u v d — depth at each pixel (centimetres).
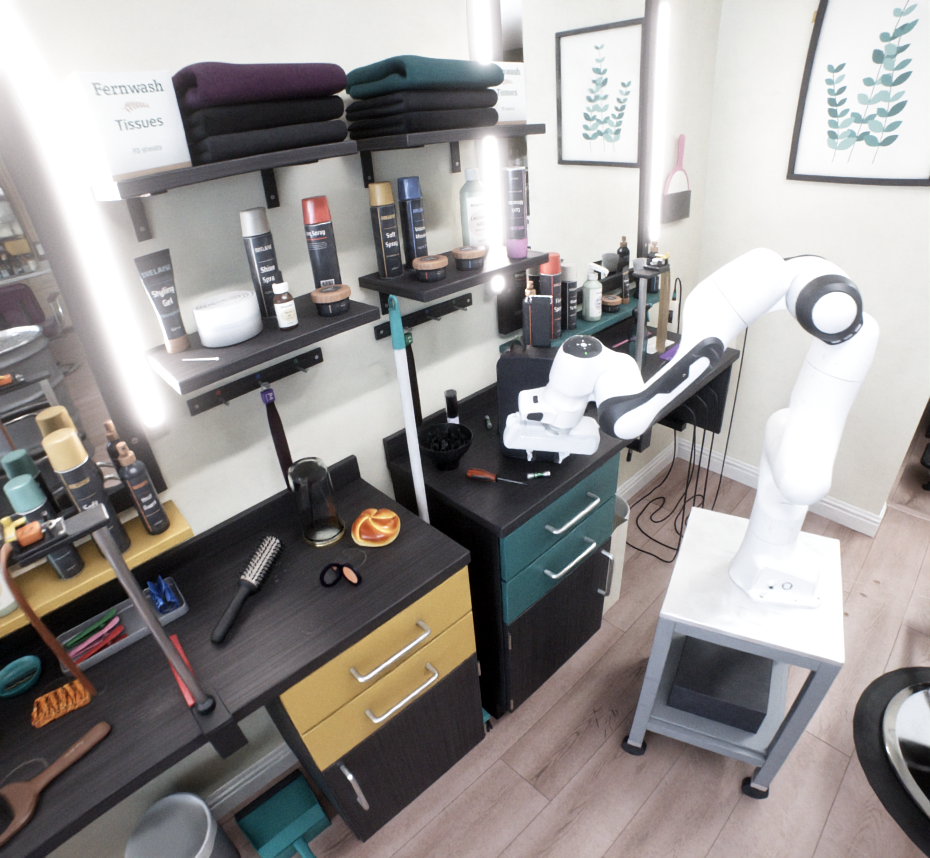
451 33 105.2
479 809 137.6
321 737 95.8
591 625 168.2
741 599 112.5
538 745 152.8
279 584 102.4
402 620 100.2
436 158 115.5
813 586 107.0
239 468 109.8
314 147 74.4
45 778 68.1
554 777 143.7
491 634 137.3
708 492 246.9
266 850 124.7
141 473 85.8
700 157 194.6
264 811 138.7
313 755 96.1
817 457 89.6
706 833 125.5
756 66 171.1
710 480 254.5
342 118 97.2
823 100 161.0
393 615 97.5
